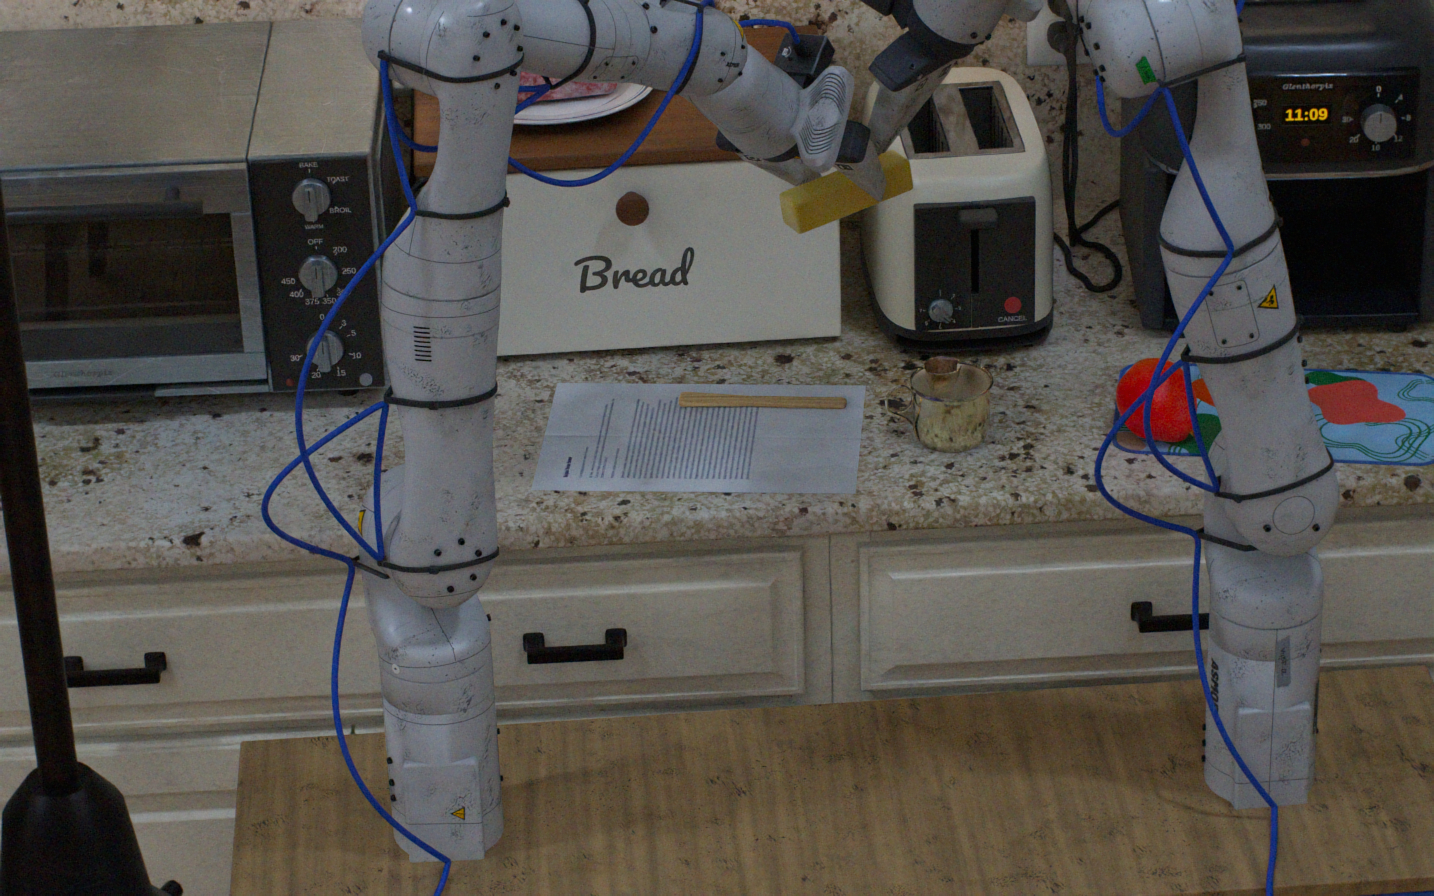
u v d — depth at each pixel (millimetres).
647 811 3236
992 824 3202
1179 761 3276
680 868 3161
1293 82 3584
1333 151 3617
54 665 1230
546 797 3259
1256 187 2938
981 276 3693
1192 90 3606
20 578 1214
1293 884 3115
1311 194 3944
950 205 3656
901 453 3575
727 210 3693
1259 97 3591
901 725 3339
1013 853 3165
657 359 3758
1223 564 3149
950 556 3544
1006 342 3739
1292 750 3187
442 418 2983
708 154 3659
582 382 3720
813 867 3156
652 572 3537
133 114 3649
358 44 3782
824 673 3614
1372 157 3619
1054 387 3680
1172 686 3380
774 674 3592
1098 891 3114
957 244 3675
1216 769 3221
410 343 2959
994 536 3547
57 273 3898
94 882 1253
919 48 3278
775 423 3633
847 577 3566
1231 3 2867
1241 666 3155
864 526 3501
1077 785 3249
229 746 3600
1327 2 3646
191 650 3547
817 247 3717
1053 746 3302
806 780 3269
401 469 3084
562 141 3678
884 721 3346
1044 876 3135
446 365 2964
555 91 3724
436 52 2848
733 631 3564
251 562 3491
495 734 3168
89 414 3695
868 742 3317
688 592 3542
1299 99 3592
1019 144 3715
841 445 3591
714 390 3695
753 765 3292
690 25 3095
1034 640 3583
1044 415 3631
